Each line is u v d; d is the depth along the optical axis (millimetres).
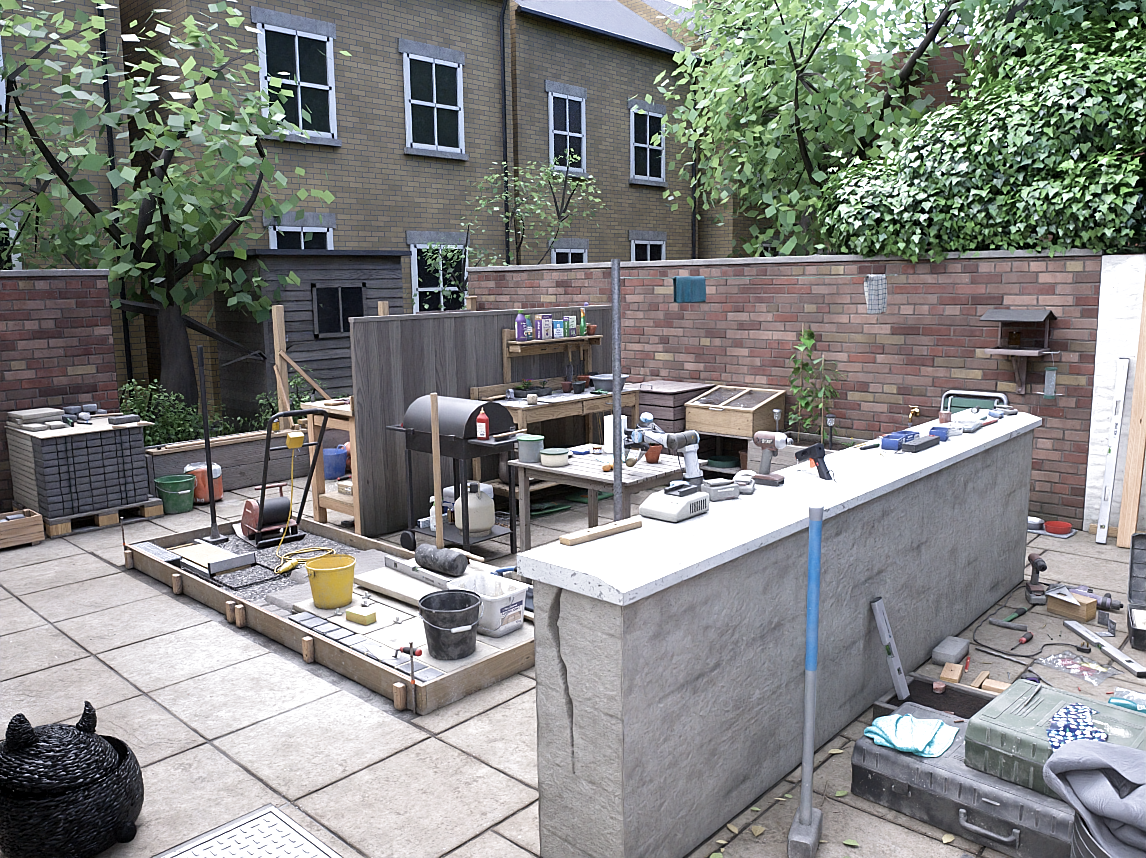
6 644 4345
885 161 6880
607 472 4683
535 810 2926
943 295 6427
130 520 6595
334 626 4222
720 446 7826
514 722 3521
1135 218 5532
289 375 10170
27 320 6746
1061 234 5782
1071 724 2644
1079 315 5834
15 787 2557
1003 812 2619
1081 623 4387
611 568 2392
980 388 6327
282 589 4810
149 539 5711
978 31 7103
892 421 6805
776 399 7276
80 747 2700
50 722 3550
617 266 4251
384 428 6084
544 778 2626
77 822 2599
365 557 5385
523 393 6715
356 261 10677
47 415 6593
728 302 7664
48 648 4294
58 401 6959
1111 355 5738
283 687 3855
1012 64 6854
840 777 3083
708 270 7759
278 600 4655
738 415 7113
